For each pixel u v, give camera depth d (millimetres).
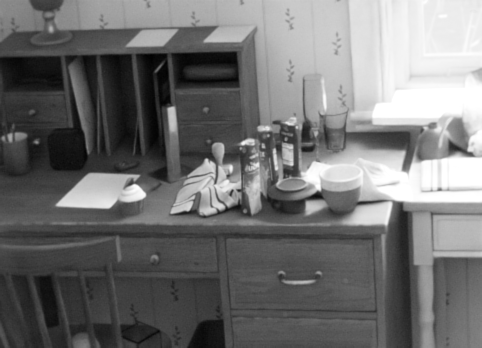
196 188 3412
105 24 3839
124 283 4087
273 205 3301
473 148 3525
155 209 3391
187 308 4069
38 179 3647
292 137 3351
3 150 3676
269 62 3773
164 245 3342
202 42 3616
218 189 3379
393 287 3454
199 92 3645
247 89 3653
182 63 3735
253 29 3689
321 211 3289
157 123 3846
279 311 3335
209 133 3672
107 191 3523
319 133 3724
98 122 3749
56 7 3713
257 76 3793
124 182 3569
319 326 3322
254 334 3366
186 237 3327
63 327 3123
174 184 3529
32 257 3013
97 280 4103
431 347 3465
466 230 3340
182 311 4076
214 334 3978
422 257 3385
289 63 3761
